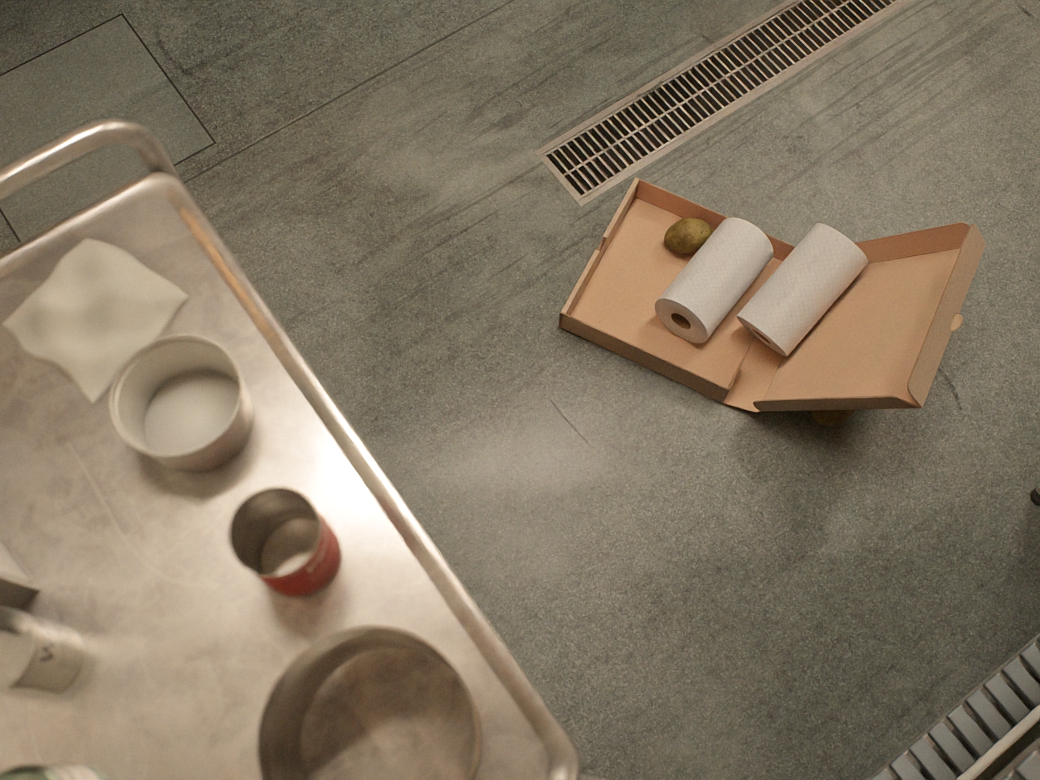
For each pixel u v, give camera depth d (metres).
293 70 2.136
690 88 2.140
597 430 1.847
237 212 2.008
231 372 0.915
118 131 0.945
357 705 0.826
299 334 1.912
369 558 0.873
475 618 0.849
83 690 0.831
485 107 2.107
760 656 1.702
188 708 0.826
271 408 0.923
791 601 1.737
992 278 1.971
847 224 2.013
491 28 2.183
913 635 1.718
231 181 2.034
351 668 0.837
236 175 2.040
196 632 0.849
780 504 1.800
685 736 1.654
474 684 0.836
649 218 2.009
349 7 2.200
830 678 1.690
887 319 1.715
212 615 0.854
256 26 2.178
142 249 0.982
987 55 2.170
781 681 1.688
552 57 2.156
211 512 0.887
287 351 0.937
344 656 0.806
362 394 1.868
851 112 2.112
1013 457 1.837
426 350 1.902
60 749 0.814
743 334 1.918
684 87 2.131
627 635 1.713
